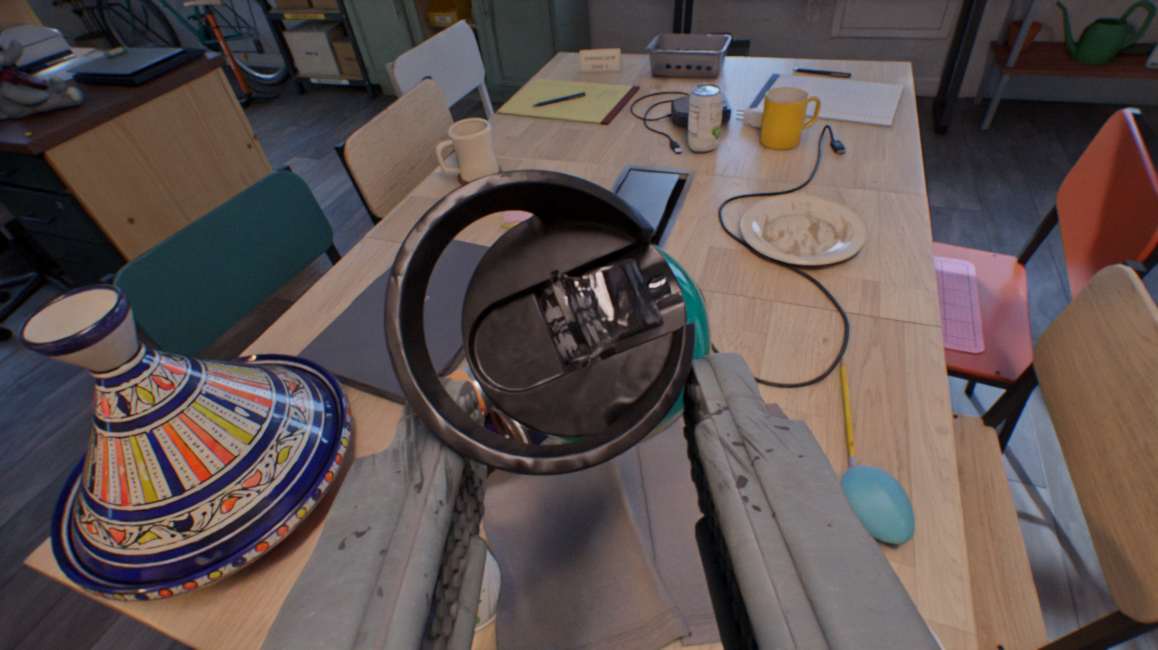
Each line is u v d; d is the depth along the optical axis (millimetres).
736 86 1401
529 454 92
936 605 516
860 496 544
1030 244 1235
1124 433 658
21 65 2033
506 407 118
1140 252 813
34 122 1653
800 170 1086
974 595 784
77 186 1672
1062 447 754
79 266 1962
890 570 65
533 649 518
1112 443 672
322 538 77
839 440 649
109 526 532
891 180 1032
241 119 2123
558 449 96
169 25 3945
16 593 1394
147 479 524
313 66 3637
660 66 1538
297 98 3736
